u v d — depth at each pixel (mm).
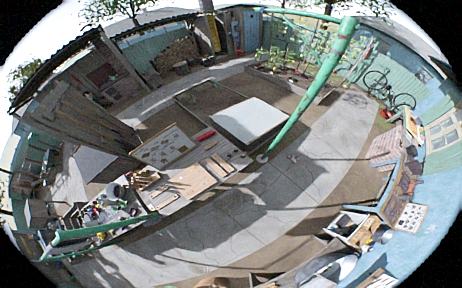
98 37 1074
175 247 1226
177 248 1218
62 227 970
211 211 1467
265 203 1452
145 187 913
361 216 837
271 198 1474
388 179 1138
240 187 1585
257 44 3336
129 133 1734
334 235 921
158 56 2728
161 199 896
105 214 849
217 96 2185
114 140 1153
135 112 2522
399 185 629
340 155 1609
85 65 1612
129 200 921
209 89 2316
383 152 1148
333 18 111
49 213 954
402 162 757
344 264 494
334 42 184
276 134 1676
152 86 2787
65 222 780
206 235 1309
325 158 1624
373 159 1379
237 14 1884
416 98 974
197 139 1060
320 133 1820
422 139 701
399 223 410
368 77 1914
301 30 1902
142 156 835
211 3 1453
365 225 660
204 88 2351
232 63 3139
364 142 1639
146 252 1164
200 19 1900
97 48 1363
